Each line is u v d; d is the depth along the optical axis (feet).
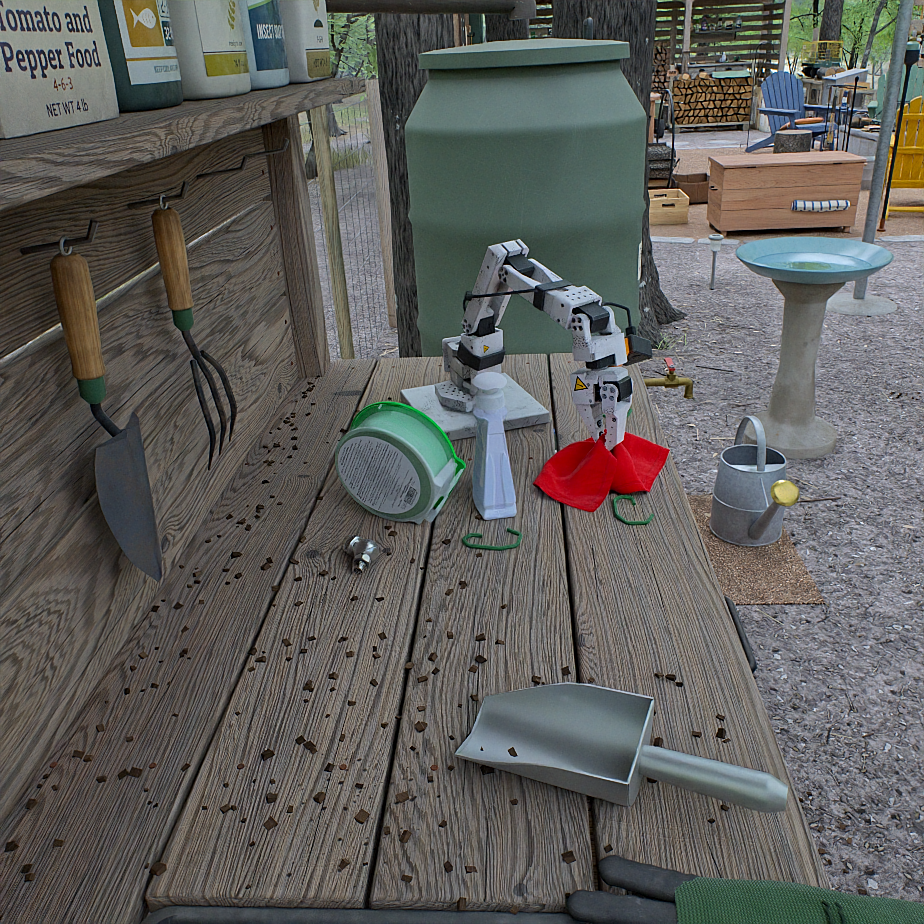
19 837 1.942
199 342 3.197
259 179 3.970
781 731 6.019
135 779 2.082
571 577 2.782
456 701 2.272
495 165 5.878
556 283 3.325
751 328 14.092
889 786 5.540
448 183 6.107
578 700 2.105
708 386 11.923
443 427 3.764
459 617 2.605
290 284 4.367
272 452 3.754
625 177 6.178
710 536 8.352
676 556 2.848
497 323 3.801
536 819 1.915
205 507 3.224
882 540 8.167
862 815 5.348
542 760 2.062
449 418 3.852
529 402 3.975
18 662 2.027
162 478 2.849
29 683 2.070
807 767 5.716
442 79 6.096
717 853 1.813
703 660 2.370
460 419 3.835
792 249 9.907
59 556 2.214
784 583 7.586
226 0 2.522
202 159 3.264
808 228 20.841
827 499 8.897
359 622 2.607
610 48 5.877
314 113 6.604
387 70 8.748
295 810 1.972
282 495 3.383
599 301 3.265
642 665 2.364
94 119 1.774
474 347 3.739
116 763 2.132
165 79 2.153
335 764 2.093
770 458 8.308
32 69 1.548
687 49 46.492
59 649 2.205
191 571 2.914
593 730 2.087
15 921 1.751
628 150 6.113
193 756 2.141
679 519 3.063
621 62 12.047
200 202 3.235
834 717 6.115
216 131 1.977
